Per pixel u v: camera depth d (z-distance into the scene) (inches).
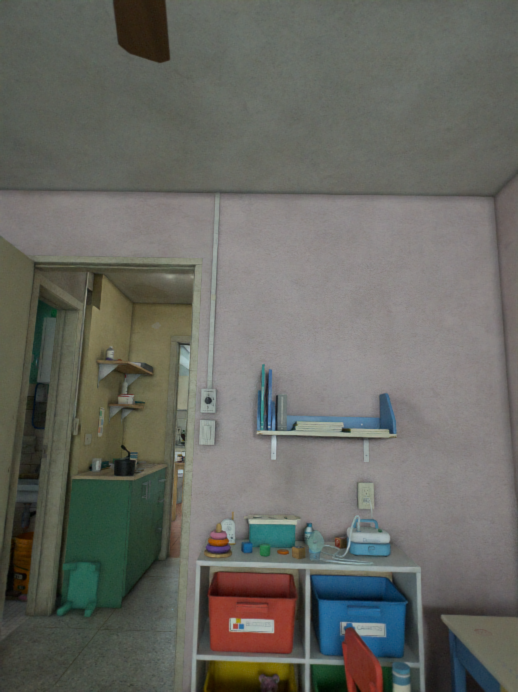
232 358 88.95
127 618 115.02
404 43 57.27
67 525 129.15
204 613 75.50
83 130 75.90
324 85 64.62
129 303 178.46
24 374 93.15
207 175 88.61
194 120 72.72
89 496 126.65
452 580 81.12
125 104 69.47
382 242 92.60
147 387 177.19
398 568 68.22
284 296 90.98
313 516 83.48
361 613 67.12
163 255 92.99
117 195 95.54
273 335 89.61
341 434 76.94
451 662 64.53
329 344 89.08
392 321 89.66
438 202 93.91
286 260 92.31
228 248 92.99
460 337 88.85
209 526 83.51
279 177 88.68
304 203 94.43
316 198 94.58
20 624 110.22
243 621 68.38
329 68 61.55
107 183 92.49
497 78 62.55
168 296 172.87
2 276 81.15
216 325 90.18
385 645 67.63
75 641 102.26
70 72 63.39
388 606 68.25
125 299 173.26
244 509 83.92
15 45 59.06
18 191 96.12
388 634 67.80
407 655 68.42
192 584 81.81
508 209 88.01
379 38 56.63
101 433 150.26
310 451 85.54
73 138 78.11
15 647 98.87
